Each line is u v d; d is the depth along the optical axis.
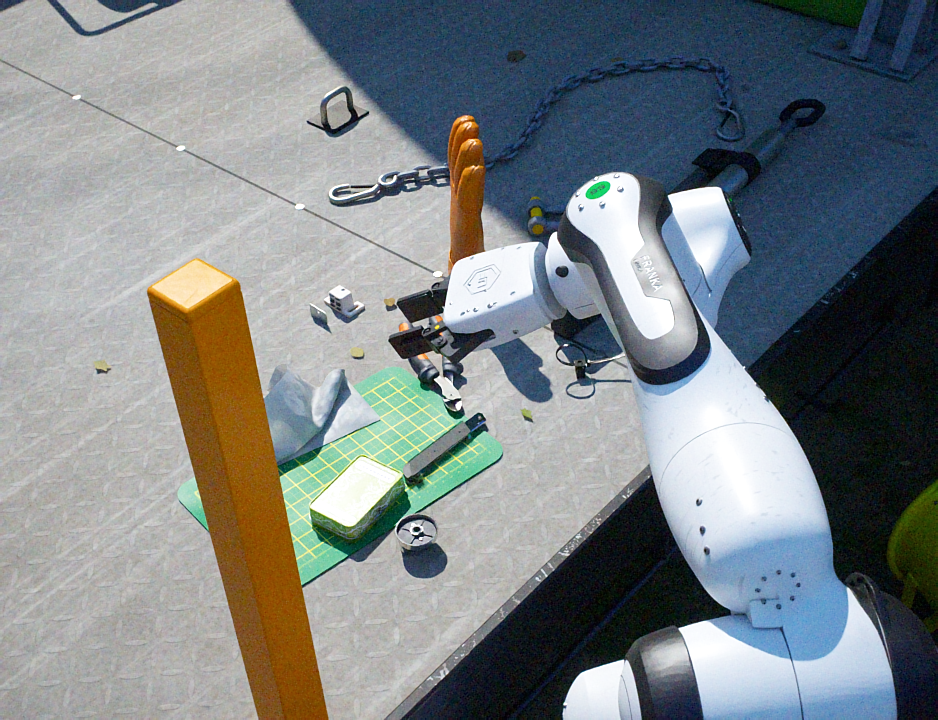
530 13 2.638
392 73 2.484
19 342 1.937
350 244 2.077
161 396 1.830
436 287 1.377
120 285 2.028
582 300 1.262
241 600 1.186
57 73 2.557
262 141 2.325
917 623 0.897
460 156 1.799
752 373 1.780
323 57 2.547
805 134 2.245
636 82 2.409
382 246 2.068
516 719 1.651
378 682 1.452
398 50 2.551
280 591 1.183
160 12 2.733
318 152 2.287
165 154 2.310
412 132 2.320
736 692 0.868
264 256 2.065
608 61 2.473
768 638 0.886
